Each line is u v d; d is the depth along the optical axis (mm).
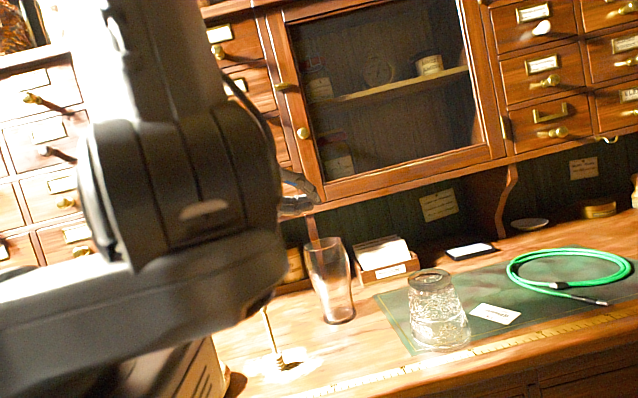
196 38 191
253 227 175
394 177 712
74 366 154
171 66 171
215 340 664
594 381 448
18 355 150
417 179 725
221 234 163
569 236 738
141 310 156
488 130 710
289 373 494
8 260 700
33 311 150
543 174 947
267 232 181
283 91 708
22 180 687
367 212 939
